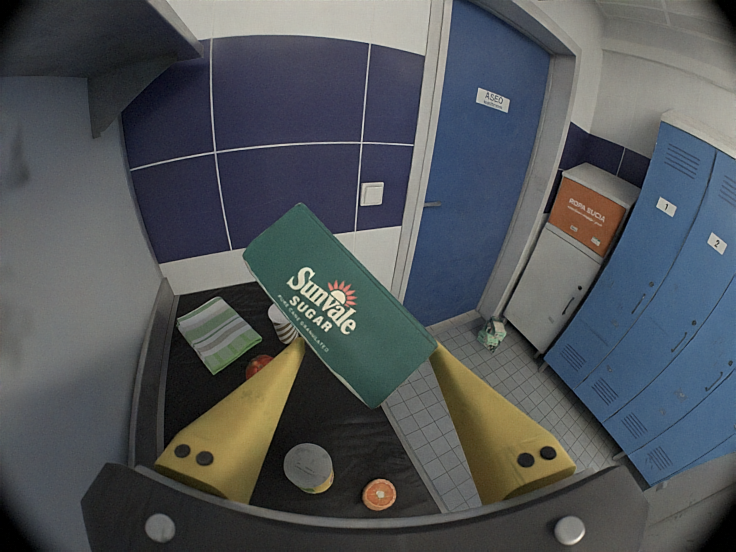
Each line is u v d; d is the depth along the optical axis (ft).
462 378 0.264
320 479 0.972
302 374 1.831
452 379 0.269
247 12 1.314
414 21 1.847
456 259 5.181
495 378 5.028
